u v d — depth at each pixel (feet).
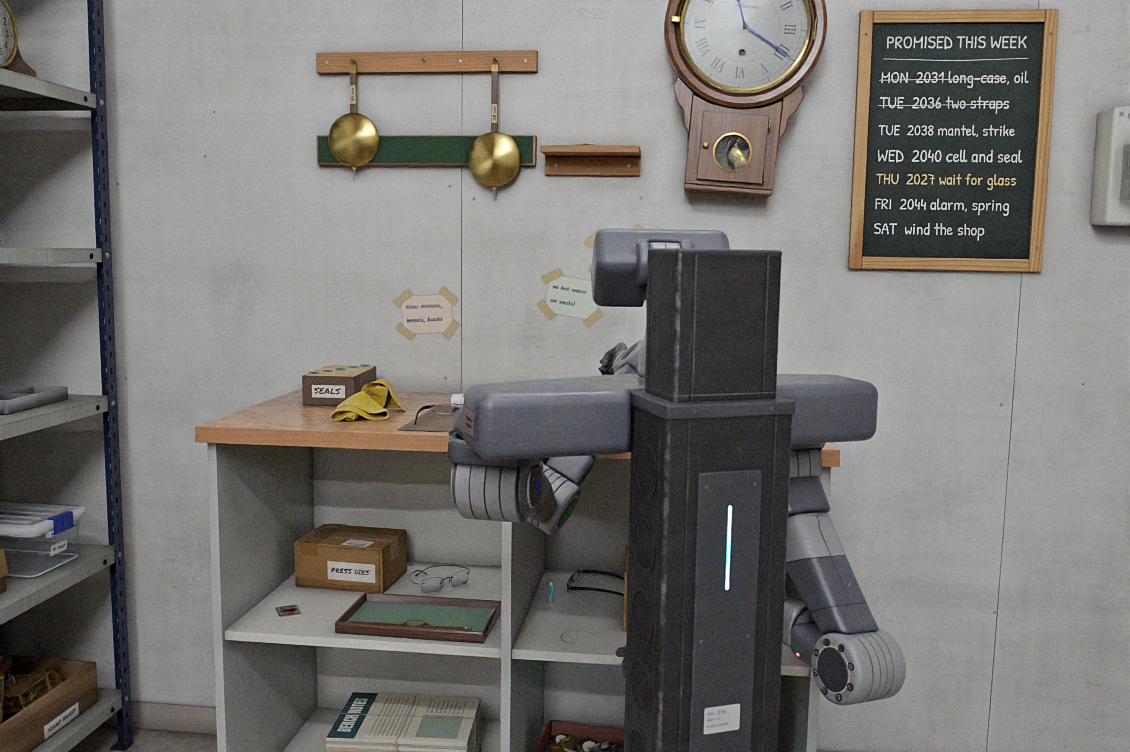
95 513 7.805
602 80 6.949
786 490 3.699
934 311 6.872
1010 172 6.677
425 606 6.487
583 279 7.131
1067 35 6.557
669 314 3.584
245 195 7.351
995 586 7.047
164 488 7.709
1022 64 6.586
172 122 7.351
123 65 7.343
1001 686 7.126
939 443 6.975
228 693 6.129
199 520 7.706
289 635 6.006
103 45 7.059
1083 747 7.109
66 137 7.462
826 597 4.165
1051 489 6.921
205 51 7.257
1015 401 6.879
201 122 7.325
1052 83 6.552
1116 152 6.349
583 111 6.990
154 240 7.477
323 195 7.282
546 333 7.210
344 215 7.281
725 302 3.582
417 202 7.206
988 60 6.609
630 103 6.946
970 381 6.899
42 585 6.592
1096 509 6.901
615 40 6.906
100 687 7.985
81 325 7.629
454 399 6.527
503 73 7.024
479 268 7.210
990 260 6.734
